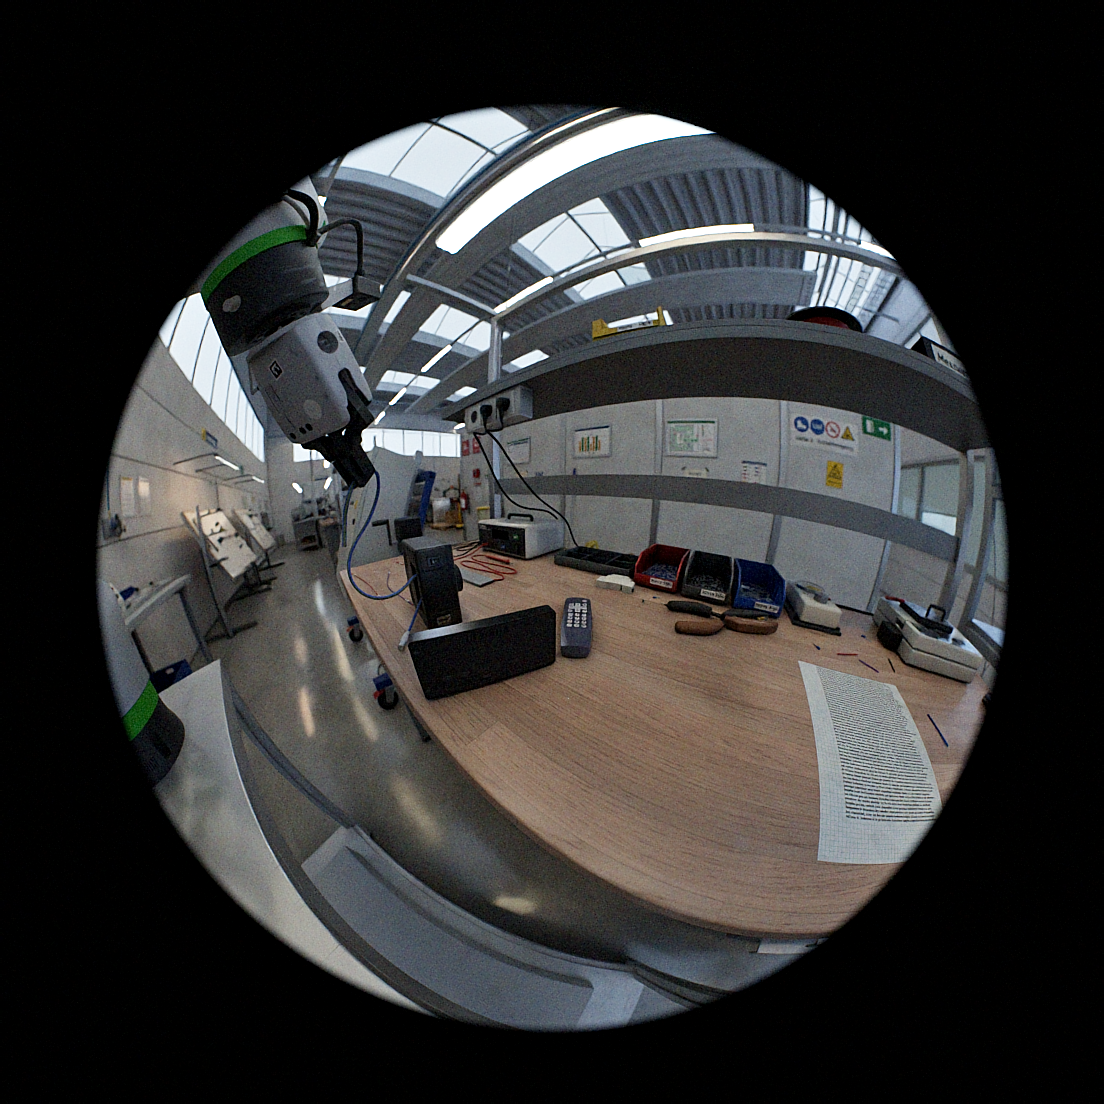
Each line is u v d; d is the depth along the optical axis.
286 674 1.085
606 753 0.180
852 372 0.153
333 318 2.787
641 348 0.339
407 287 2.727
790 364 0.236
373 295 0.128
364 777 0.672
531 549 0.751
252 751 0.491
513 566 0.698
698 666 0.281
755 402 1.305
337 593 2.472
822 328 0.131
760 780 0.122
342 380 0.127
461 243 0.321
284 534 6.146
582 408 0.720
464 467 3.739
